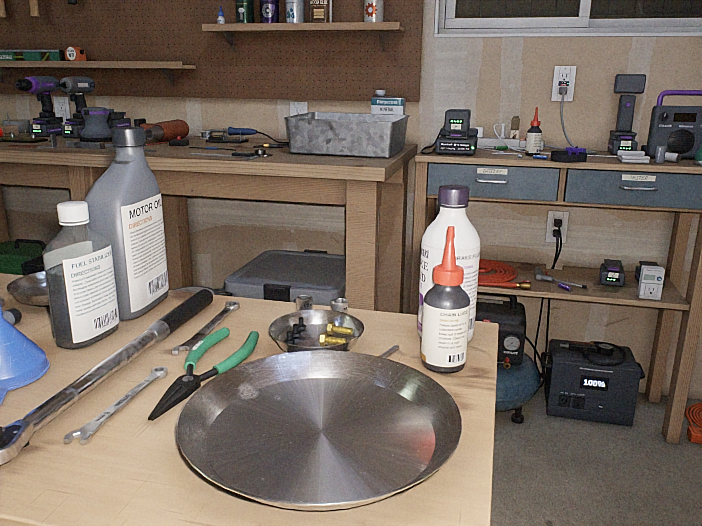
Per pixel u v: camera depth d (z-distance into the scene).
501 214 2.248
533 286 2.011
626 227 2.155
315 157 1.849
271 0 2.134
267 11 2.143
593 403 2.084
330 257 2.299
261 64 2.287
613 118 2.067
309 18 2.132
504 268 2.161
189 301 0.752
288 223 2.465
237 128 2.219
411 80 2.172
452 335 0.603
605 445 1.972
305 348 0.624
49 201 2.715
